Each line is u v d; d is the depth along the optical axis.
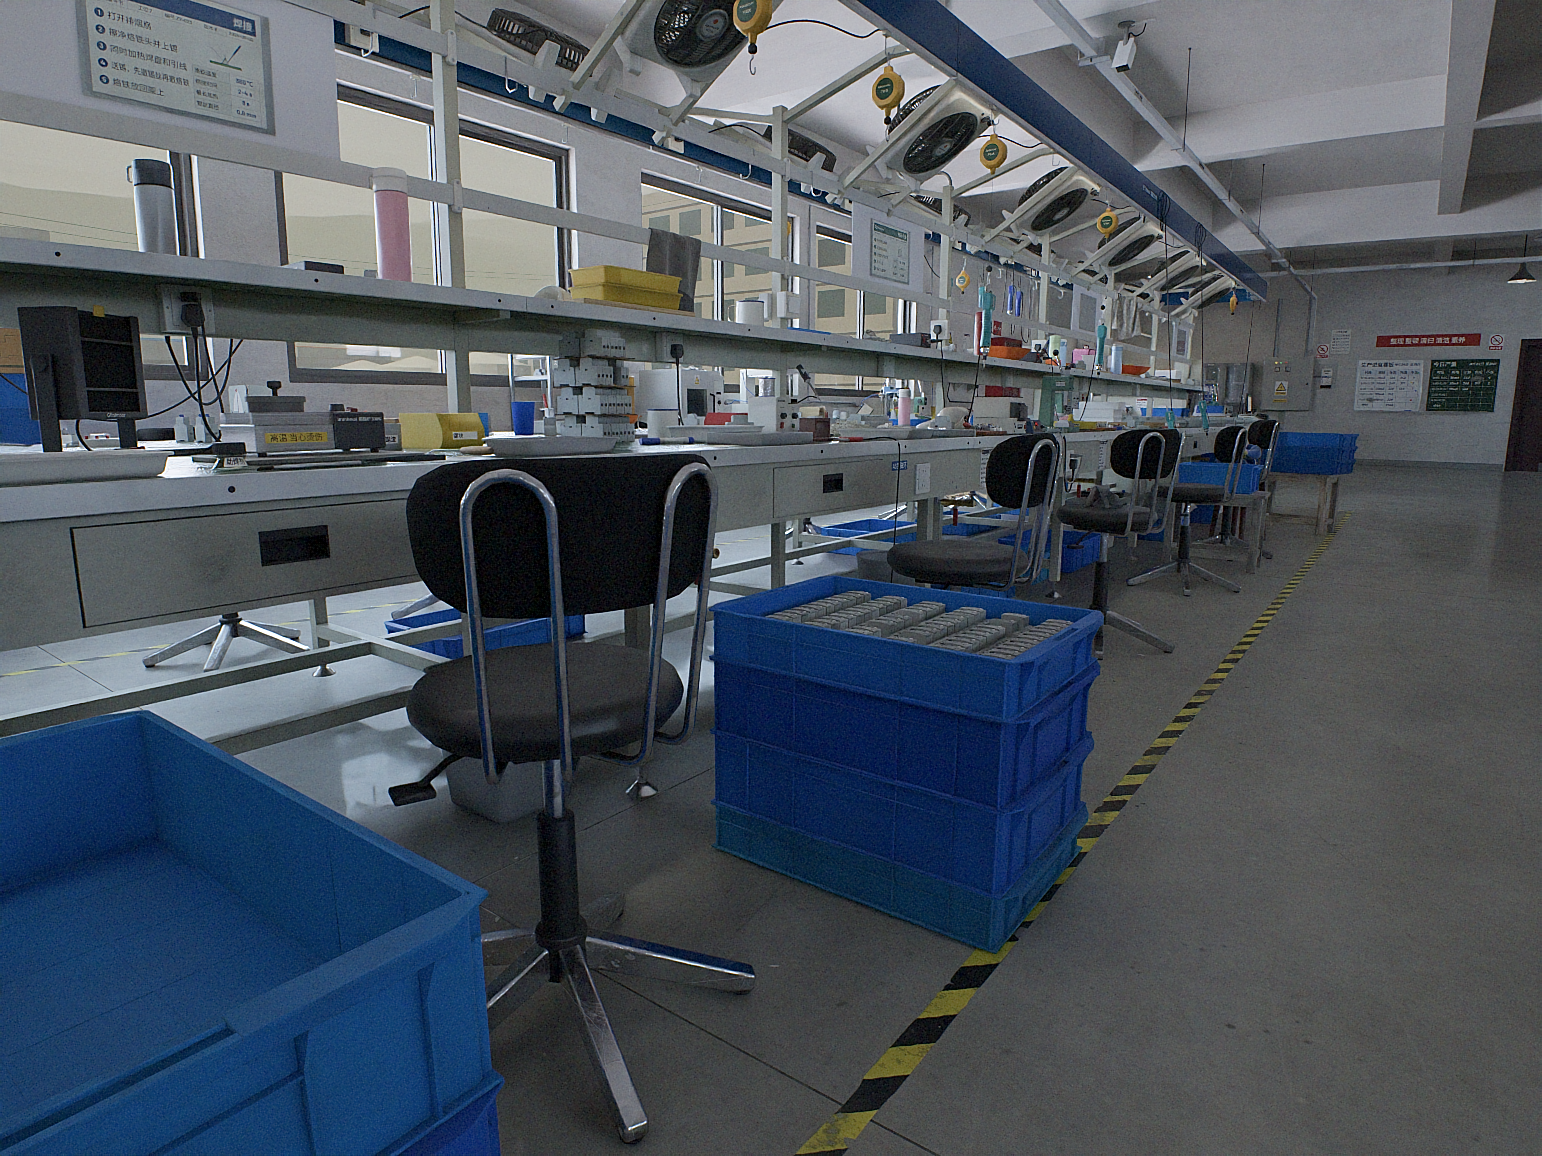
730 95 6.086
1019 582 2.084
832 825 1.502
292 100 1.714
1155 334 7.197
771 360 3.079
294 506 1.152
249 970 0.685
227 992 0.657
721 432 2.191
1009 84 2.962
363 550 1.235
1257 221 11.028
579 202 6.469
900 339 3.620
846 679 1.441
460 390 2.112
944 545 2.211
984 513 5.991
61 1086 0.555
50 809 0.815
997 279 12.570
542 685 1.067
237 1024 0.426
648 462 0.926
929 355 3.616
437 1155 0.521
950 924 1.388
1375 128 7.101
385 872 0.611
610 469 0.894
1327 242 10.606
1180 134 7.997
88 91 1.444
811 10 5.610
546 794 1.143
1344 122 7.225
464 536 0.852
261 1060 0.451
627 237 2.465
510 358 6.098
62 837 0.826
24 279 1.414
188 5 1.545
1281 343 15.732
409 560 1.295
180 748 0.816
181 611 1.062
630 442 2.235
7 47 1.347
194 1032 0.420
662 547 0.936
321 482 1.158
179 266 1.439
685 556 0.996
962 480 2.810
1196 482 4.704
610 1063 1.037
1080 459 3.585
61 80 1.411
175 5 1.528
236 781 0.746
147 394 4.394
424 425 1.854
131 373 1.429
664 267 2.568
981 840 1.333
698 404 7.261
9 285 1.399
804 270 3.155
